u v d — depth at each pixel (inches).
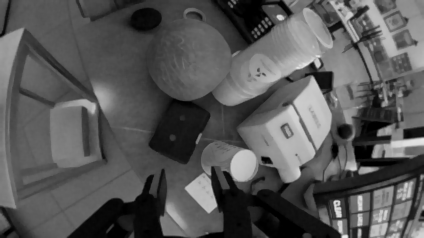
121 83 11.69
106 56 11.41
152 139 10.96
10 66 6.61
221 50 9.05
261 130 11.05
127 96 11.75
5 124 6.37
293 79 17.58
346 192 6.93
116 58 11.71
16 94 7.98
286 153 10.48
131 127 11.60
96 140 35.31
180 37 7.94
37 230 25.01
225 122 14.24
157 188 3.78
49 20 34.73
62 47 37.38
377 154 120.74
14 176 6.65
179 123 11.72
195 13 14.83
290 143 10.21
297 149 10.19
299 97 10.18
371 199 5.70
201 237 2.34
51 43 35.54
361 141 79.10
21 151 28.34
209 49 8.49
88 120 34.75
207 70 8.99
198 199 12.51
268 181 15.04
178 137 11.57
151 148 10.93
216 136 13.79
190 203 12.27
